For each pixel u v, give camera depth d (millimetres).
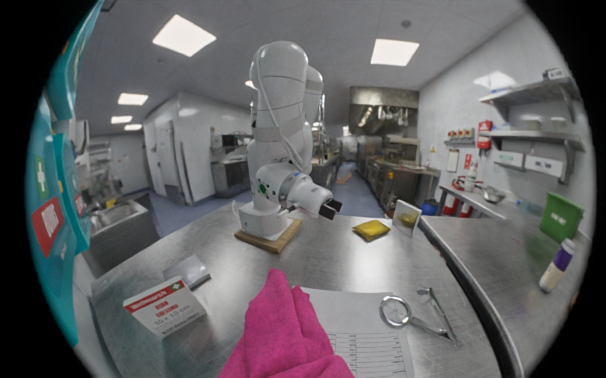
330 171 3241
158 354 64
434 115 1756
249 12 683
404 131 3122
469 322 104
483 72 602
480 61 573
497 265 161
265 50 143
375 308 190
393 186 2016
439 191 1736
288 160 304
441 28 570
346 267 294
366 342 136
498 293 104
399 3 495
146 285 165
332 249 357
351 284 247
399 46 1078
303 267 297
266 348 115
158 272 210
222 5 518
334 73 2018
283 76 158
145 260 227
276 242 359
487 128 756
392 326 152
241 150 3993
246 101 3238
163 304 107
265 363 96
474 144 1002
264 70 155
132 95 1190
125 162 2902
